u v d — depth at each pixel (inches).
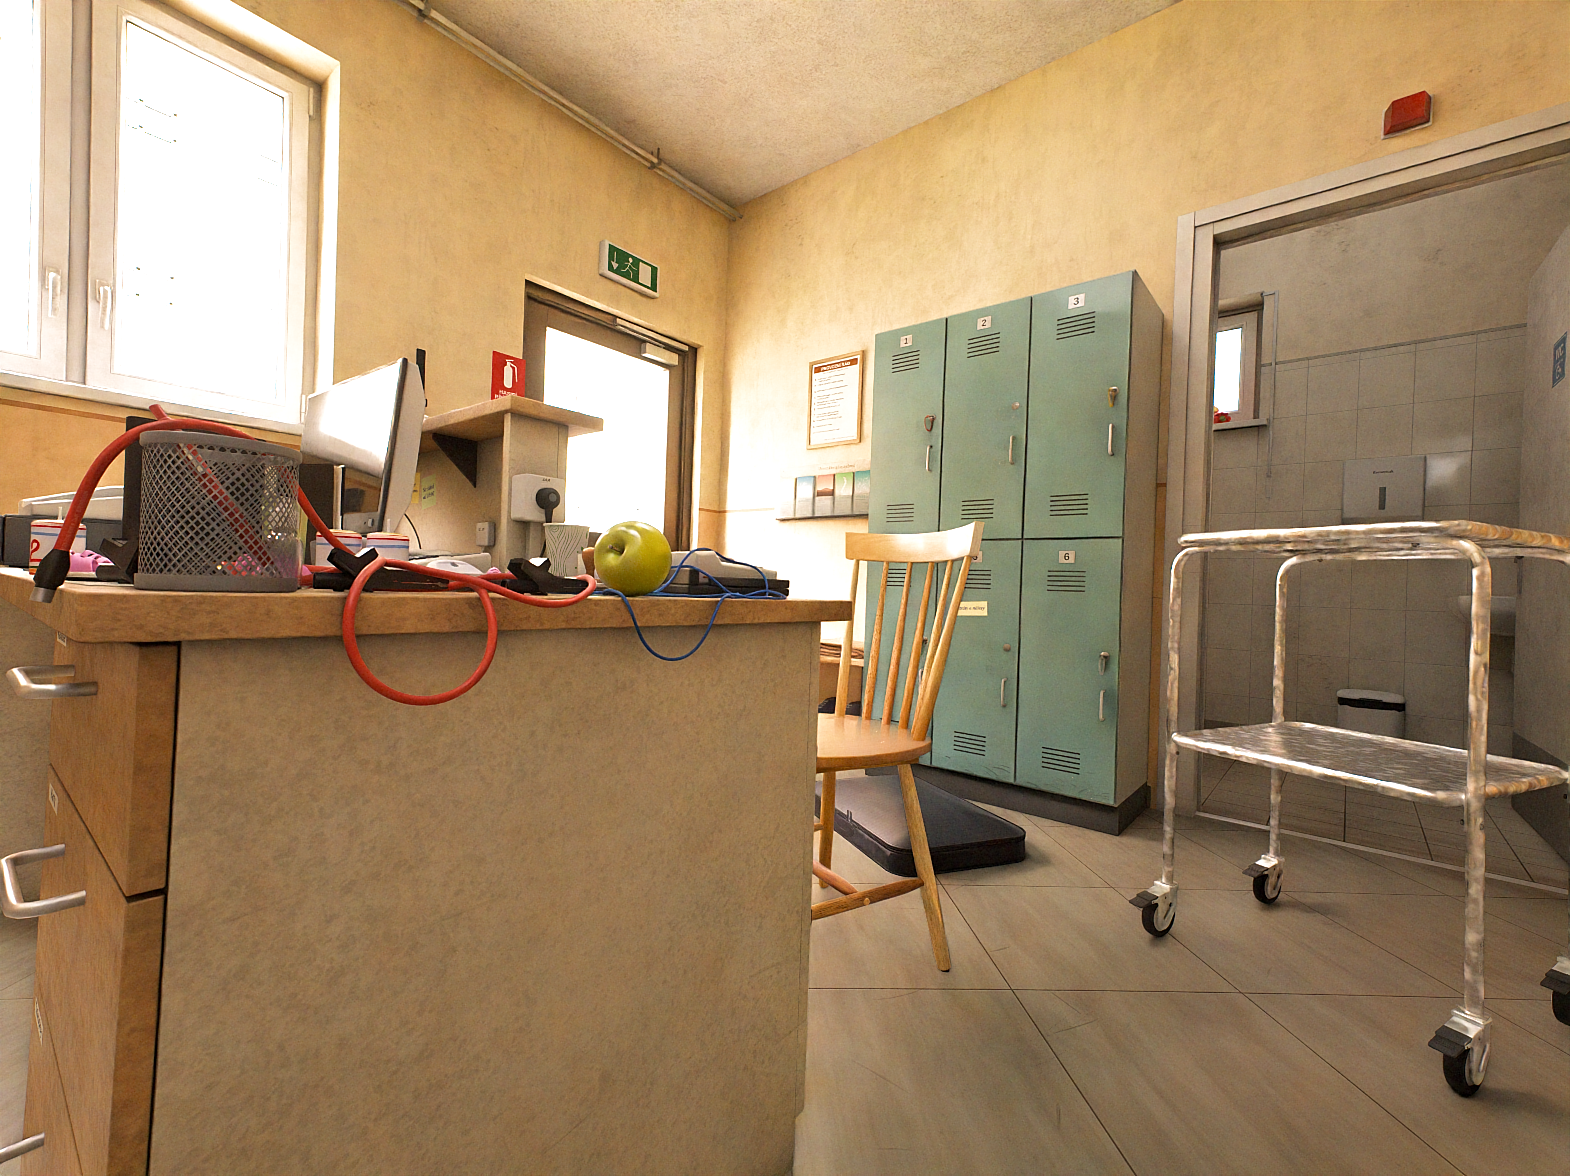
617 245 130.15
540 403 49.23
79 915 20.24
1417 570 130.71
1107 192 104.21
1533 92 76.99
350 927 19.37
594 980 25.72
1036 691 90.92
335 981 19.13
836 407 134.75
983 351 96.97
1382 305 135.04
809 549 138.42
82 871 20.22
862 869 72.67
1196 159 96.93
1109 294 86.59
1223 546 57.92
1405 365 132.66
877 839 74.33
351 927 19.39
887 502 106.27
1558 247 94.30
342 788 19.11
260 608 16.94
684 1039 29.36
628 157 134.06
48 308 80.55
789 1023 34.98
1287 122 90.55
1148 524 95.00
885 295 128.63
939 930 53.82
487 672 22.20
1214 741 58.98
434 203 106.31
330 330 97.07
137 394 86.32
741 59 111.65
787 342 143.64
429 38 105.46
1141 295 88.27
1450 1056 41.76
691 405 151.87
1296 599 141.92
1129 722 89.26
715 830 30.49
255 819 17.63
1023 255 112.09
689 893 29.36
